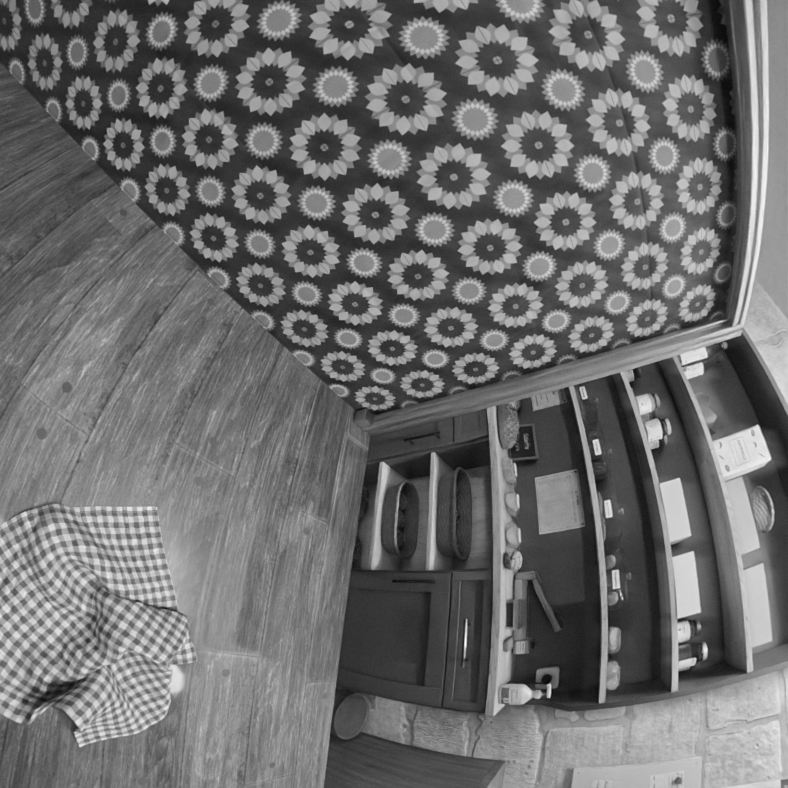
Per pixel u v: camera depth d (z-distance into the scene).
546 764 0.590
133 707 0.170
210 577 0.331
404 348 0.539
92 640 0.168
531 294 0.424
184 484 0.344
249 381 0.477
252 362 0.490
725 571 0.608
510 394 0.558
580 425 1.129
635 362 0.458
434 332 0.504
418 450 1.436
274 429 0.498
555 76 0.196
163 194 0.327
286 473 0.494
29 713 0.082
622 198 0.285
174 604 0.276
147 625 0.211
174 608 0.273
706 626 0.588
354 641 1.062
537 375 0.540
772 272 0.838
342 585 0.520
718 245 0.281
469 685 0.774
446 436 1.385
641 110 0.193
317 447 0.571
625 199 0.284
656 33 0.118
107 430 0.274
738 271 0.287
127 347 0.314
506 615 0.917
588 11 0.127
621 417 1.222
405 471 1.603
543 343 0.493
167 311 0.372
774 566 0.516
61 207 0.229
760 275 0.950
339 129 0.276
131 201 0.325
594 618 0.866
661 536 0.773
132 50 0.157
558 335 0.475
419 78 0.224
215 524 0.364
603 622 0.715
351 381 0.621
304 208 0.357
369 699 1.088
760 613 0.418
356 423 0.684
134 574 0.244
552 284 0.405
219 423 0.413
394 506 1.388
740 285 0.289
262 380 0.500
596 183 0.280
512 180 0.303
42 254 0.213
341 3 0.158
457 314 0.471
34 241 0.202
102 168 0.275
